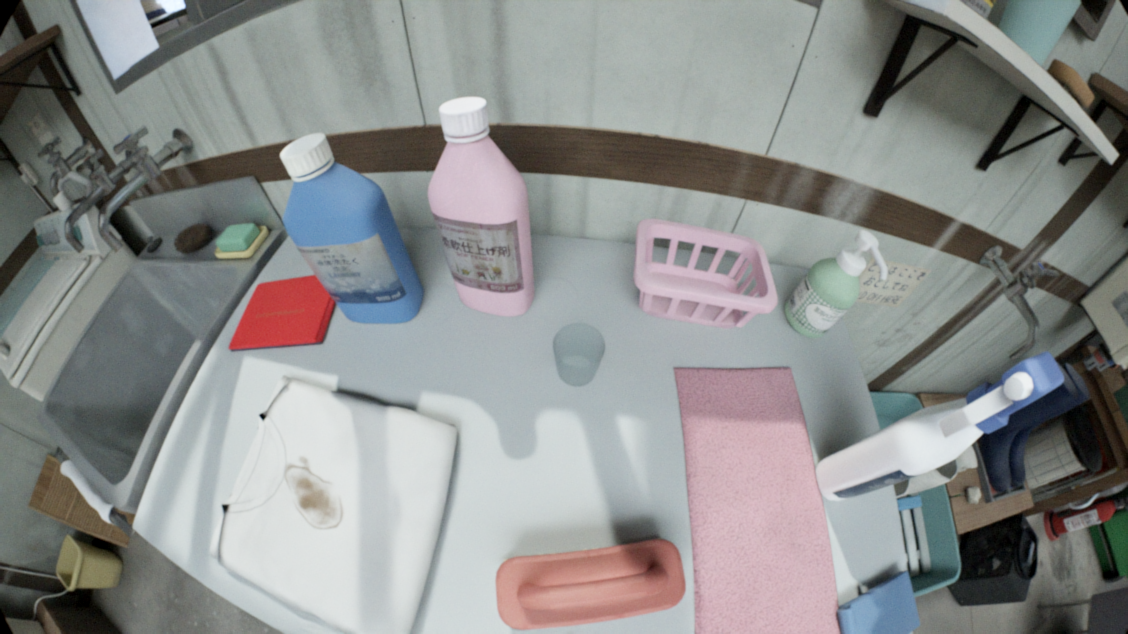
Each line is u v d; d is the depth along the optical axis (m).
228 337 0.379
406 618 0.212
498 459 0.317
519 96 0.344
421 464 0.291
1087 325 0.410
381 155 0.410
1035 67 0.101
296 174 0.234
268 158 0.404
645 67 0.304
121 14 0.188
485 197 0.277
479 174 0.266
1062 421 0.568
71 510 0.464
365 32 0.276
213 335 0.389
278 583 0.209
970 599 0.599
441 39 0.290
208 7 0.222
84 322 0.387
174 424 0.293
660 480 0.309
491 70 0.320
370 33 0.278
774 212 0.425
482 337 0.397
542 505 0.293
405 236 0.500
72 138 0.281
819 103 0.294
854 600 0.215
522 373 0.372
